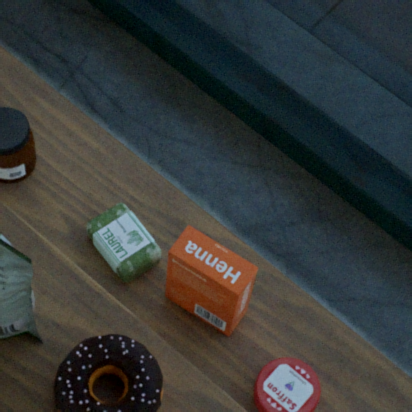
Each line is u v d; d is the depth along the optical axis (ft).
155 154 4.762
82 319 3.652
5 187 4.504
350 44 6.905
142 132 4.805
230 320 4.131
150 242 4.329
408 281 4.572
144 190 4.536
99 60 4.954
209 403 3.554
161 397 3.473
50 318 3.647
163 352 3.619
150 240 4.331
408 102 6.743
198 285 4.041
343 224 4.669
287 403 4.077
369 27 6.970
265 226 4.643
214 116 4.862
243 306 4.166
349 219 4.681
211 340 4.270
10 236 3.767
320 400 4.192
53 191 4.509
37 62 4.930
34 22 5.022
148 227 4.464
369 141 4.853
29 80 4.733
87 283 3.709
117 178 4.553
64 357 3.592
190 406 3.546
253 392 4.190
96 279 4.352
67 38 4.995
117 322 3.655
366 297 4.529
